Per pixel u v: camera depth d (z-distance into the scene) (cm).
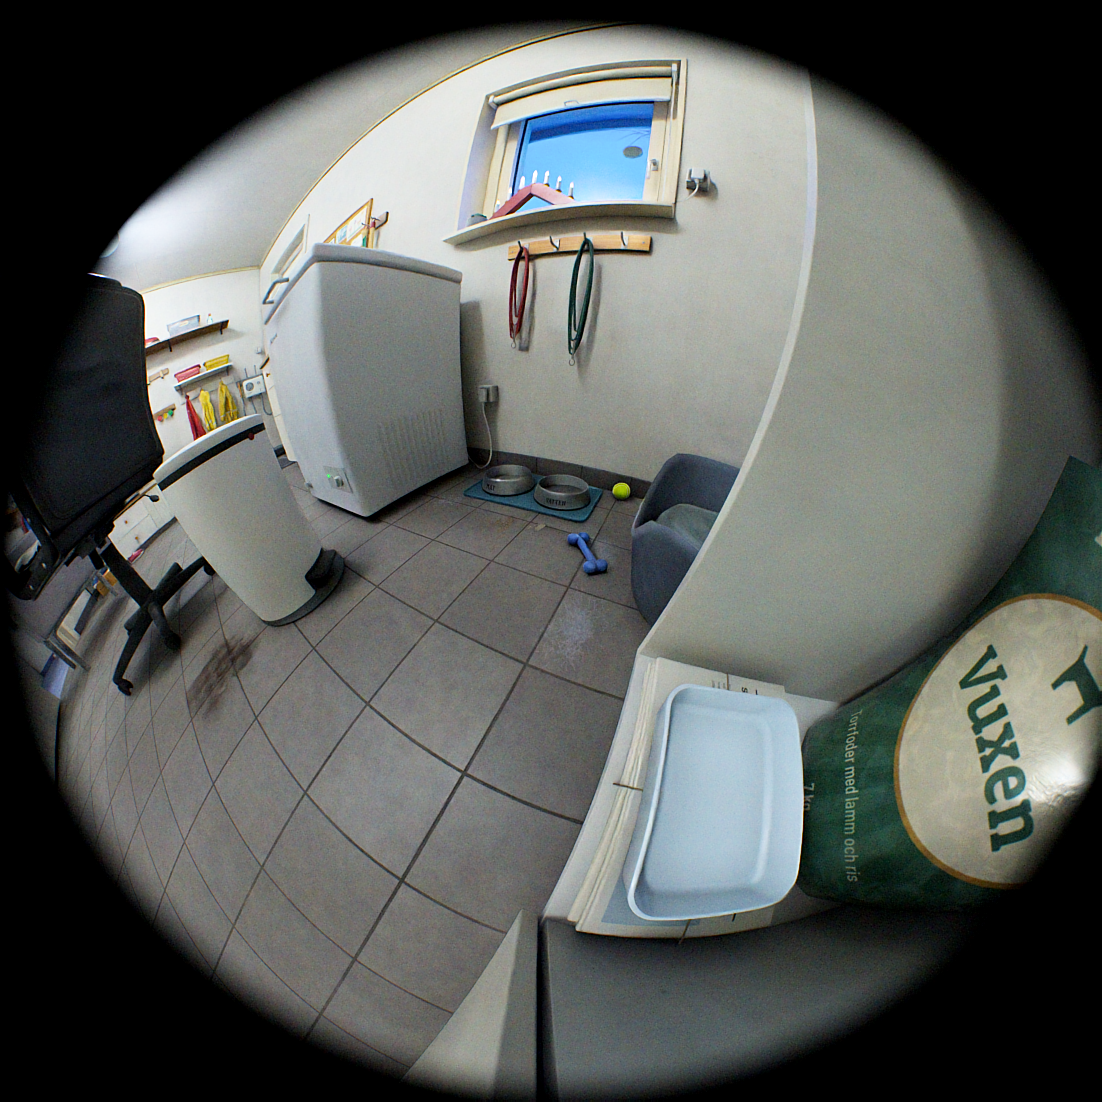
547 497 75.3
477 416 90.3
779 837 8.5
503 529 66.5
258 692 21.3
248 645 26.5
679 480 72.6
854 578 13.2
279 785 12.5
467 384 81.3
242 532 21.3
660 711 18.8
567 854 17.4
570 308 50.1
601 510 80.1
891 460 7.4
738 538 16.1
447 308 48.5
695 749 17.3
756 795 13.0
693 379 57.7
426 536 61.4
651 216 23.6
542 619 45.7
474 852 16.1
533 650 40.5
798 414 9.4
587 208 23.6
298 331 21.9
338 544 55.1
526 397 79.2
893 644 13.8
